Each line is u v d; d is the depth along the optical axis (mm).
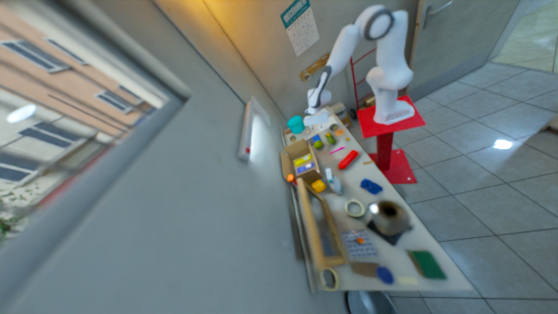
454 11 1131
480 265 910
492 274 871
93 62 453
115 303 199
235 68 1166
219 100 705
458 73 1556
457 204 1106
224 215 425
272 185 799
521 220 911
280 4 1252
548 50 1283
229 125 682
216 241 368
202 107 563
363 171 862
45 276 167
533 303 761
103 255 208
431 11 1107
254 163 730
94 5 364
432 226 1121
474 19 1191
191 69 613
